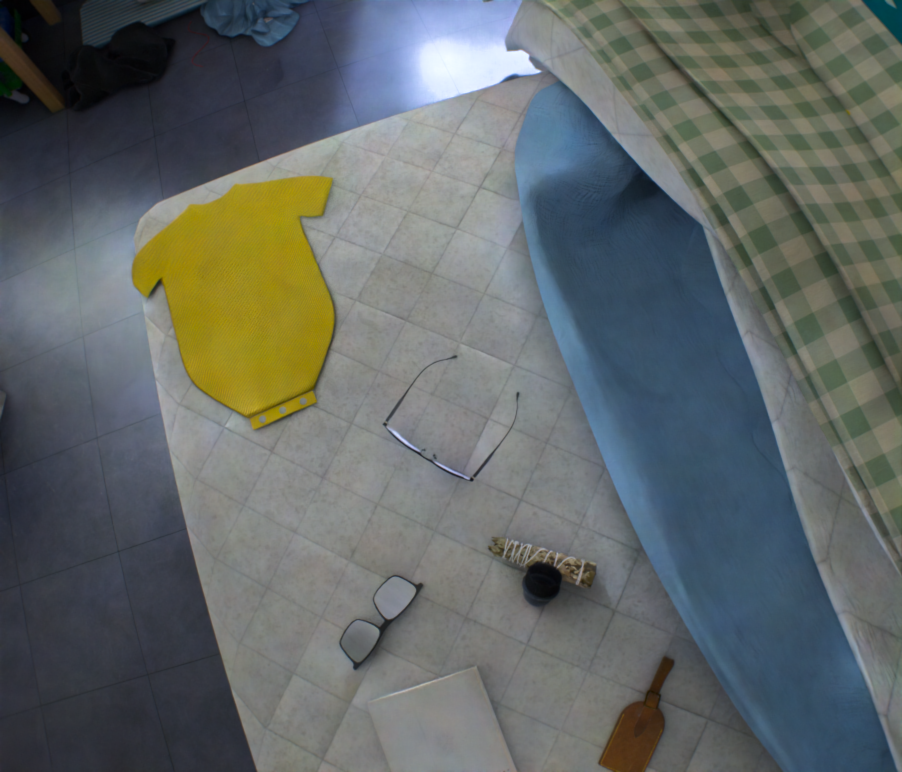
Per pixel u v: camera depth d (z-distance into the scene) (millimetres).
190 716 1281
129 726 1276
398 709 746
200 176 1740
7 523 1441
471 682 753
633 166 919
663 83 805
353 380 903
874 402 650
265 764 750
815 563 776
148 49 1844
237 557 830
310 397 890
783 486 815
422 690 752
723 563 785
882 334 656
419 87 1796
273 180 1016
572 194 909
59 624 1356
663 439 841
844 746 698
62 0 2048
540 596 739
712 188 740
